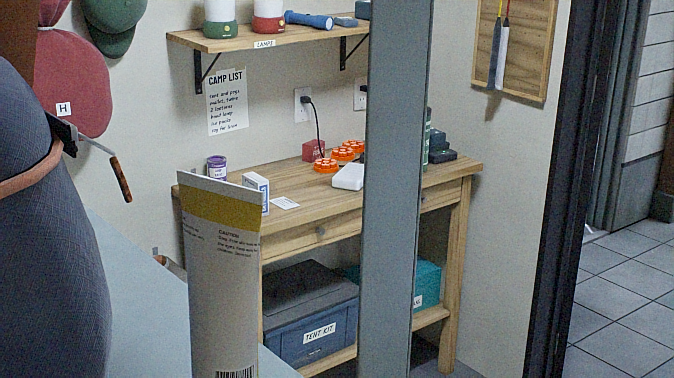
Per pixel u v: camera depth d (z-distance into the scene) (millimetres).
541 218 2649
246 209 363
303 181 2521
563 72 2458
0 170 339
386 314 379
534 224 2678
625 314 3483
